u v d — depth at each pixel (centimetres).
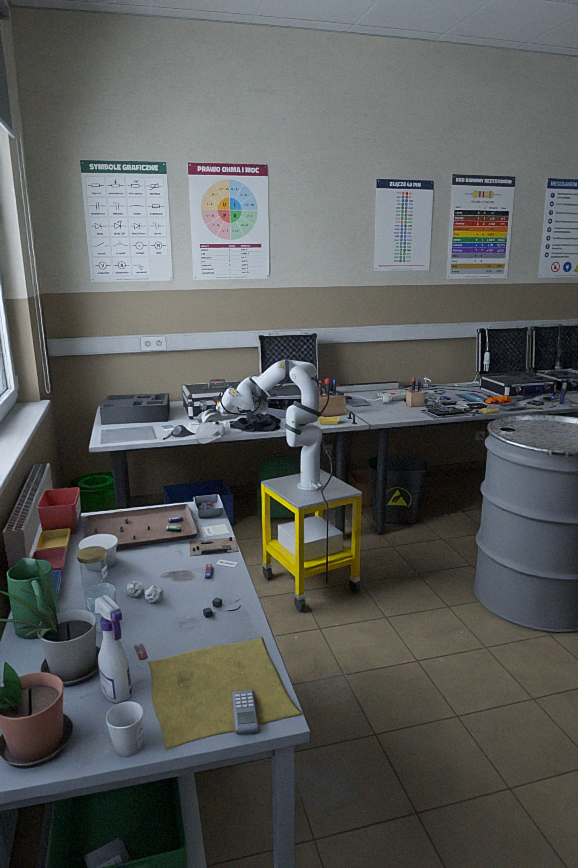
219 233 370.4
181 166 354.7
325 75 360.9
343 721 214.5
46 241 347.2
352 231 391.9
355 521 286.1
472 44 376.0
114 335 371.8
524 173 411.3
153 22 330.0
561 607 260.6
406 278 410.5
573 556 253.3
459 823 174.0
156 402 346.4
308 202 379.5
